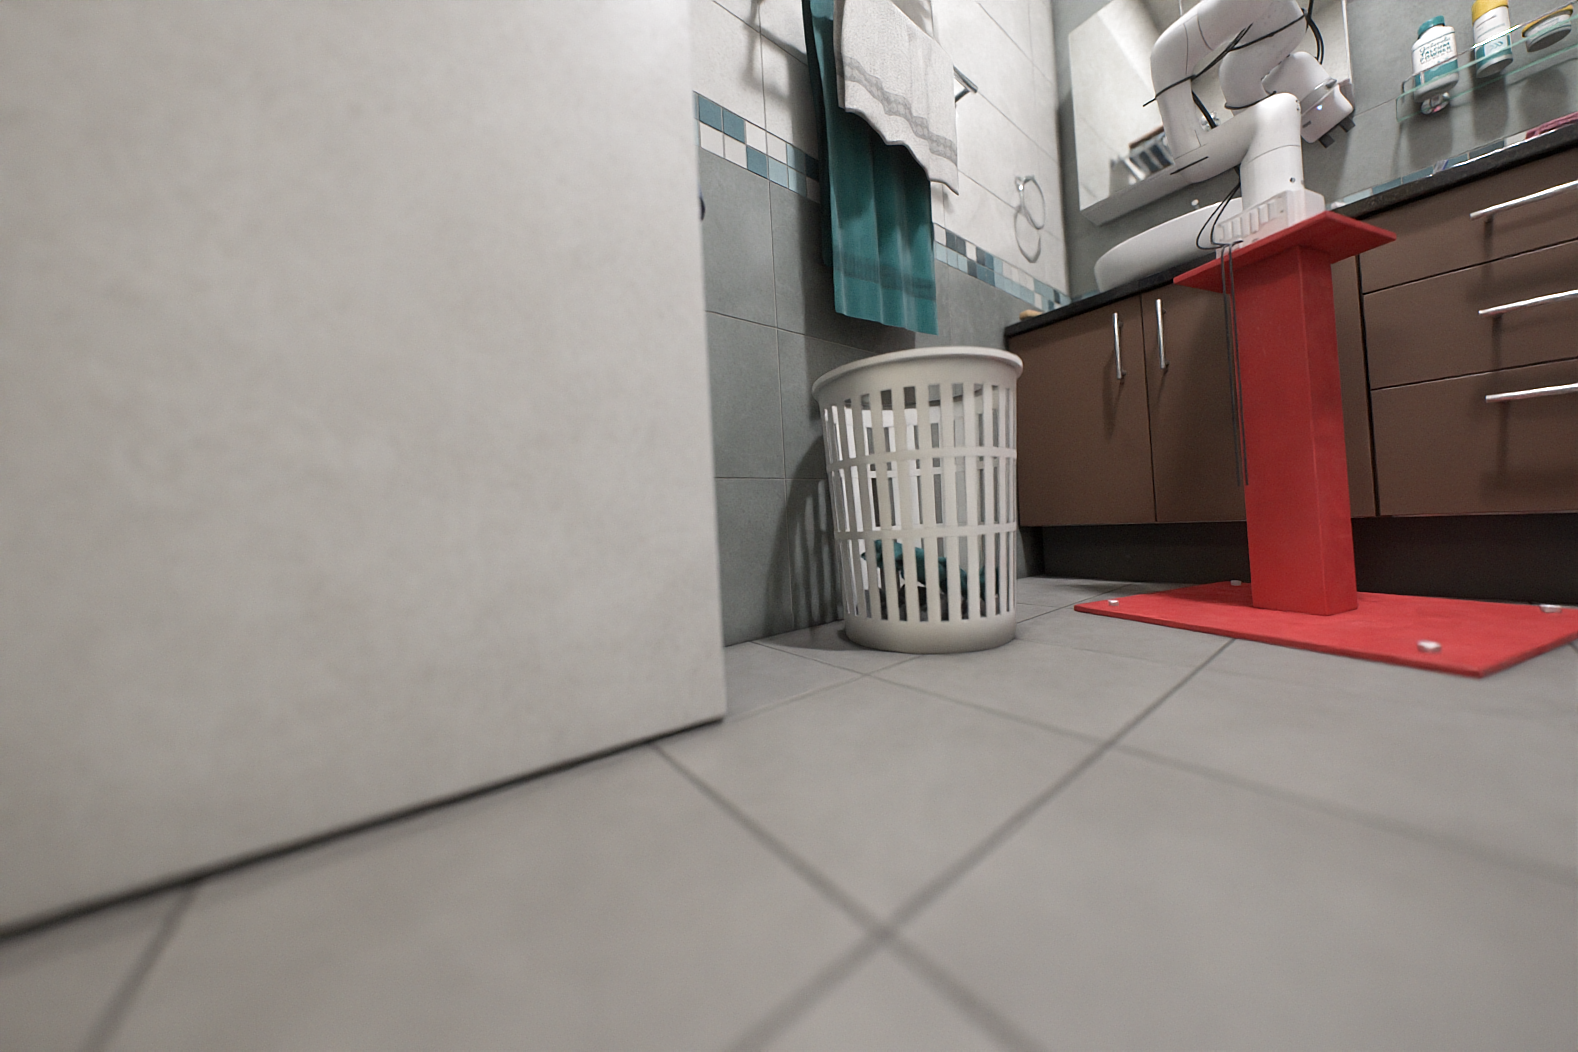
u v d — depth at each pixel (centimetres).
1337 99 92.9
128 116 32.2
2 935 28.8
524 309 44.7
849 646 83.0
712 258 89.5
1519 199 80.7
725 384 89.9
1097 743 44.6
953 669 67.8
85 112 31.2
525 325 44.7
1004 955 23.9
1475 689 51.8
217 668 33.2
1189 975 22.4
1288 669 60.7
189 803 32.2
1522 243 83.1
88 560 30.4
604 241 49.0
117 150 31.8
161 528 32.1
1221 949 23.6
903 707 55.4
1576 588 84.5
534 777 44.1
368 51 39.3
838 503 85.2
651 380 51.0
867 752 45.3
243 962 25.9
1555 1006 20.2
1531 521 87.7
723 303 90.5
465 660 40.9
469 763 40.8
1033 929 25.3
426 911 28.8
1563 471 80.8
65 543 30.0
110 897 31.5
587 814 37.8
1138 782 38.0
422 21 41.4
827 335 106.4
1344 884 27.1
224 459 33.8
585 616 46.3
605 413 48.3
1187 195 157.7
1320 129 95.9
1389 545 100.4
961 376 74.0
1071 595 118.9
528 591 43.8
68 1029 22.8
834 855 31.7
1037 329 146.3
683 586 51.9
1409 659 59.0
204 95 34.1
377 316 38.8
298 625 35.5
